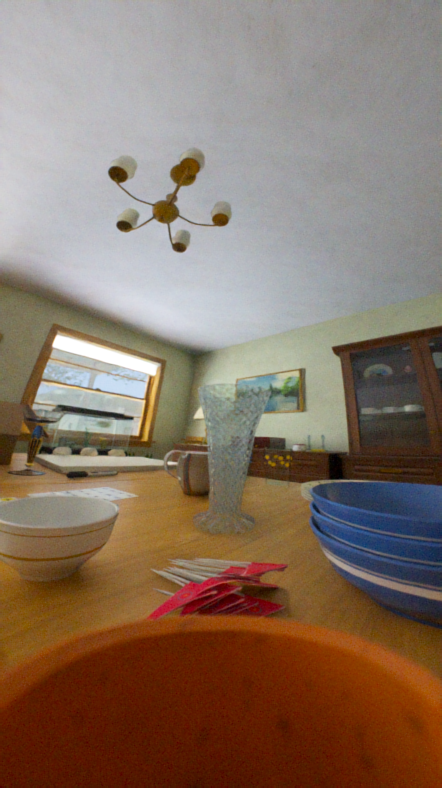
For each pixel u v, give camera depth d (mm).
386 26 554
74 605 112
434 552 92
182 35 569
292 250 1456
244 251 1493
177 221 1267
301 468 1518
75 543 135
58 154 848
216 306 2185
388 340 1544
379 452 1379
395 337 1508
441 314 1665
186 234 1057
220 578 131
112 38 581
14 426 570
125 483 516
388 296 1844
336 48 575
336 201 1070
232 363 2966
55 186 1004
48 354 2161
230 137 791
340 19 547
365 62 591
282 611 120
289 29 556
